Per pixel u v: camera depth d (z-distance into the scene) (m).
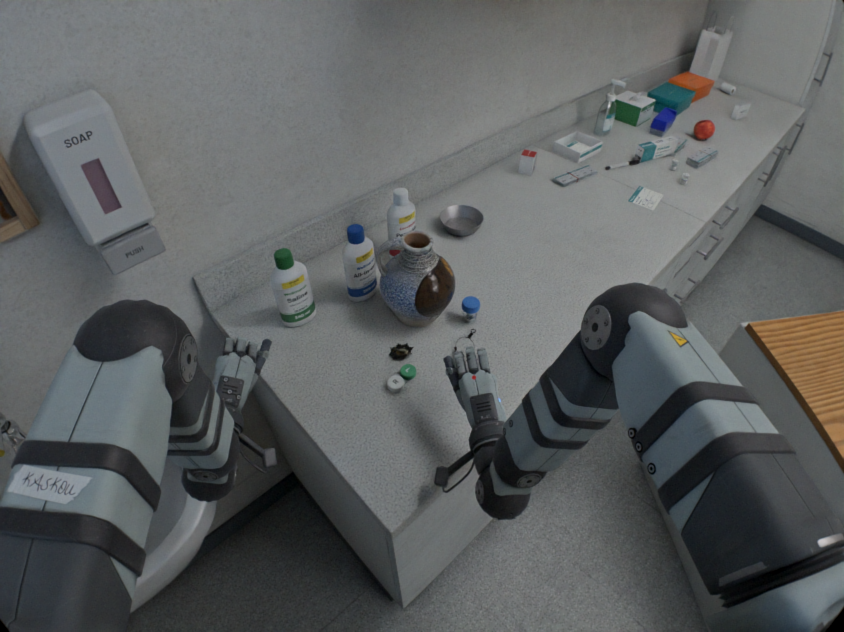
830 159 2.270
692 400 0.283
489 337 0.866
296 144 0.873
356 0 0.791
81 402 0.263
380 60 0.901
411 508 0.638
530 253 1.048
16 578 0.186
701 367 0.310
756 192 2.009
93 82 0.578
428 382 0.792
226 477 0.531
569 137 1.432
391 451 0.701
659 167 1.351
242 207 0.863
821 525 0.208
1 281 0.616
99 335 0.293
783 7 1.668
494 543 1.423
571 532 1.441
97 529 0.216
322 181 0.965
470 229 1.067
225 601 1.290
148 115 0.657
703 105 1.751
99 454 0.240
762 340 1.003
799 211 2.544
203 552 1.370
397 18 0.872
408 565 0.898
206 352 0.987
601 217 1.153
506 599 1.302
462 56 1.051
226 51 0.687
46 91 0.540
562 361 0.436
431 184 1.198
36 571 0.192
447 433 0.722
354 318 0.903
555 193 1.235
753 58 1.886
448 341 0.859
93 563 0.207
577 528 1.449
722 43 1.802
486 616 1.270
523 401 0.490
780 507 0.220
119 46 0.577
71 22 0.517
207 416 0.410
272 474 1.432
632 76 1.707
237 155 0.799
